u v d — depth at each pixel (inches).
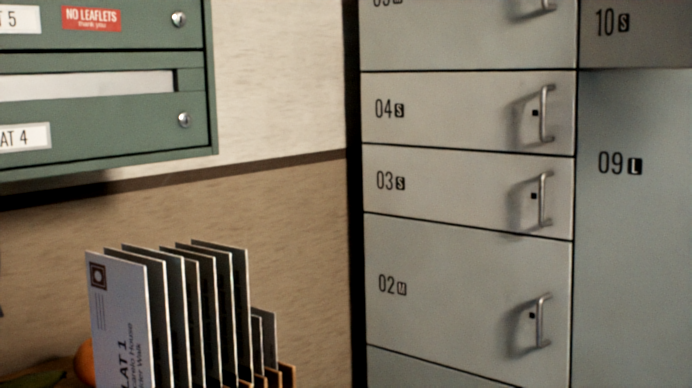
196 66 38.88
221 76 53.50
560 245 50.71
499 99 52.16
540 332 51.11
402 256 59.66
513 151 52.04
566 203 50.01
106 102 35.52
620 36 44.87
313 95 59.98
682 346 46.47
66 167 34.26
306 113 59.63
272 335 37.16
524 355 53.71
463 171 54.87
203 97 39.37
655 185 46.17
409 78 56.83
